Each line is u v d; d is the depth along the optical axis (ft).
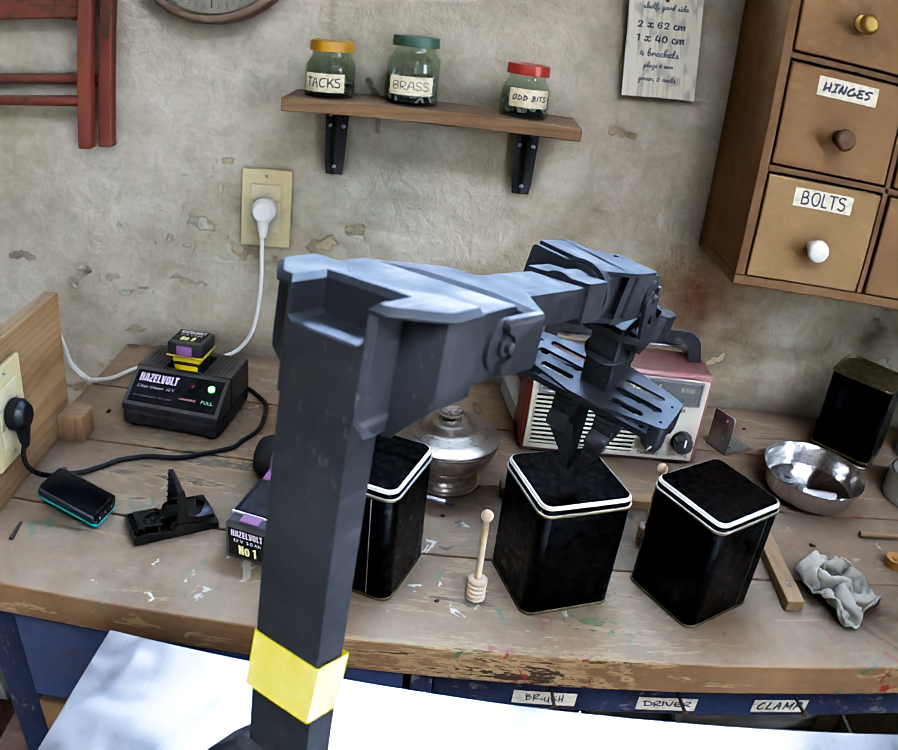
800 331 4.068
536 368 2.404
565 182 3.766
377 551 2.547
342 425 1.087
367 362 1.049
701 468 2.758
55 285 4.043
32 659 2.666
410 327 1.077
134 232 3.911
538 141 3.646
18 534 2.657
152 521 2.762
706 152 3.676
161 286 4.039
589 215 3.834
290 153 3.730
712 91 3.545
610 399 2.367
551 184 3.773
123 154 3.731
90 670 2.186
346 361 1.060
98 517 2.757
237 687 2.227
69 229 3.904
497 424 3.800
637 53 3.444
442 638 2.506
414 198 3.819
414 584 2.727
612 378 2.250
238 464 3.254
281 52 3.517
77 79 3.430
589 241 3.892
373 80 3.573
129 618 2.461
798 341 4.093
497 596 2.716
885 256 3.259
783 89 2.976
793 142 3.063
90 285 4.041
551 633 2.576
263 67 3.548
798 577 2.949
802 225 3.217
